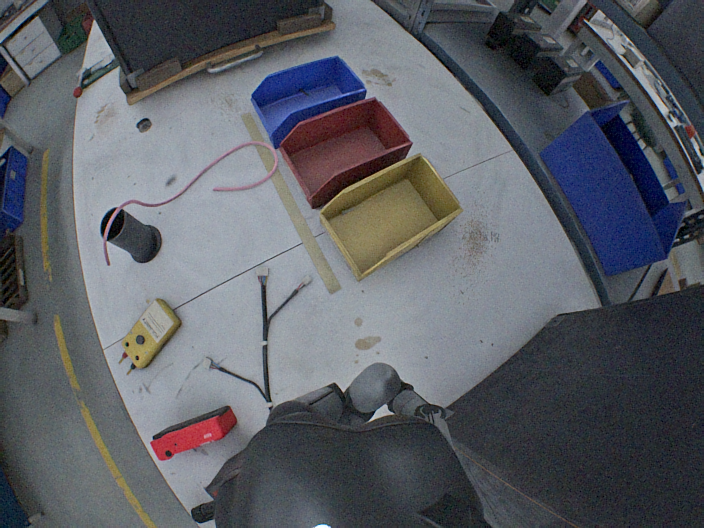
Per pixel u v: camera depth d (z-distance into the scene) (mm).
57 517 619
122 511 786
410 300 421
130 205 395
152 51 336
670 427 97
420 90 527
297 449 68
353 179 411
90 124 419
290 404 91
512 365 385
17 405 769
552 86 543
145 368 343
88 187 390
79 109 424
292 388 371
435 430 79
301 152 449
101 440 878
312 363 382
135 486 852
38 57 1121
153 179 411
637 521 61
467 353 413
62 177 1138
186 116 447
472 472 272
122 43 281
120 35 266
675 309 190
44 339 927
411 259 436
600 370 224
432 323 417
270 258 409
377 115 435
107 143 414
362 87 418
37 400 827
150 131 432
